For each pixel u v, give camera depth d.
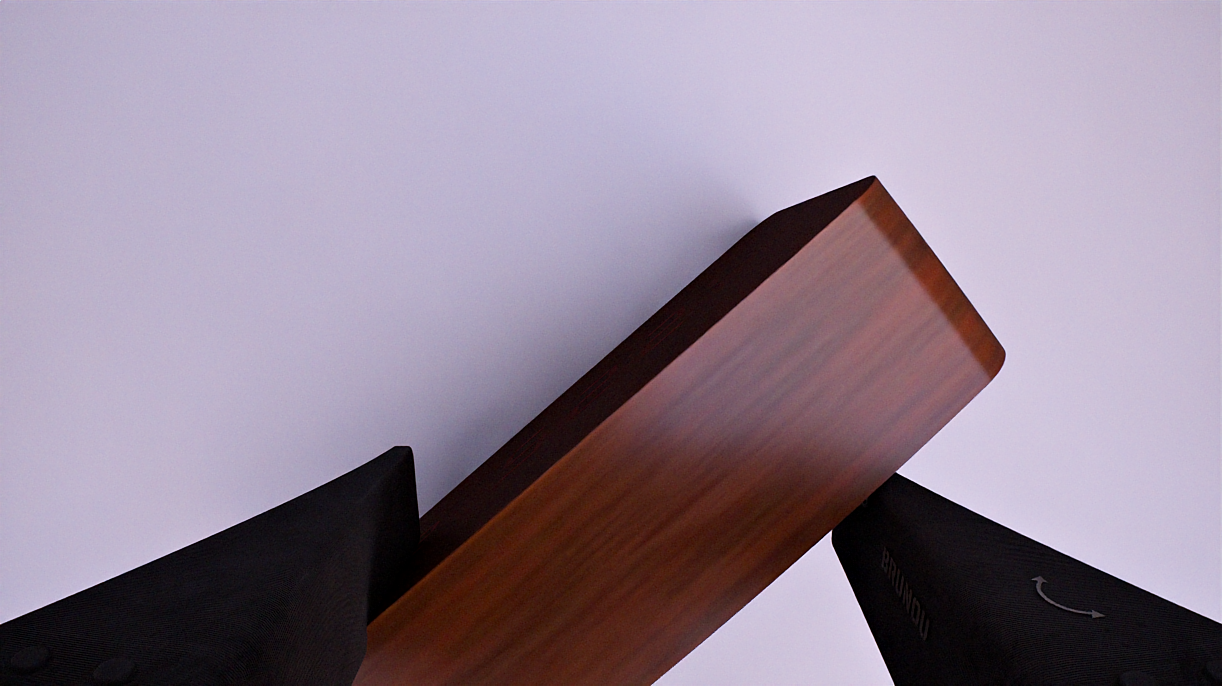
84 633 0.078
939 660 0.094
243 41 0.176
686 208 0.188
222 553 0.100
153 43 0.173
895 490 0.124
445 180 0.182
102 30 0.172
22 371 0.177
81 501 0.181
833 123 0.189
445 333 0.185
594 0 0.182
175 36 0.174
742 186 0.188
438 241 0.183
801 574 0.198
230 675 0.076
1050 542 0.203
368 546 0.121
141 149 0.175
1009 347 0.198
